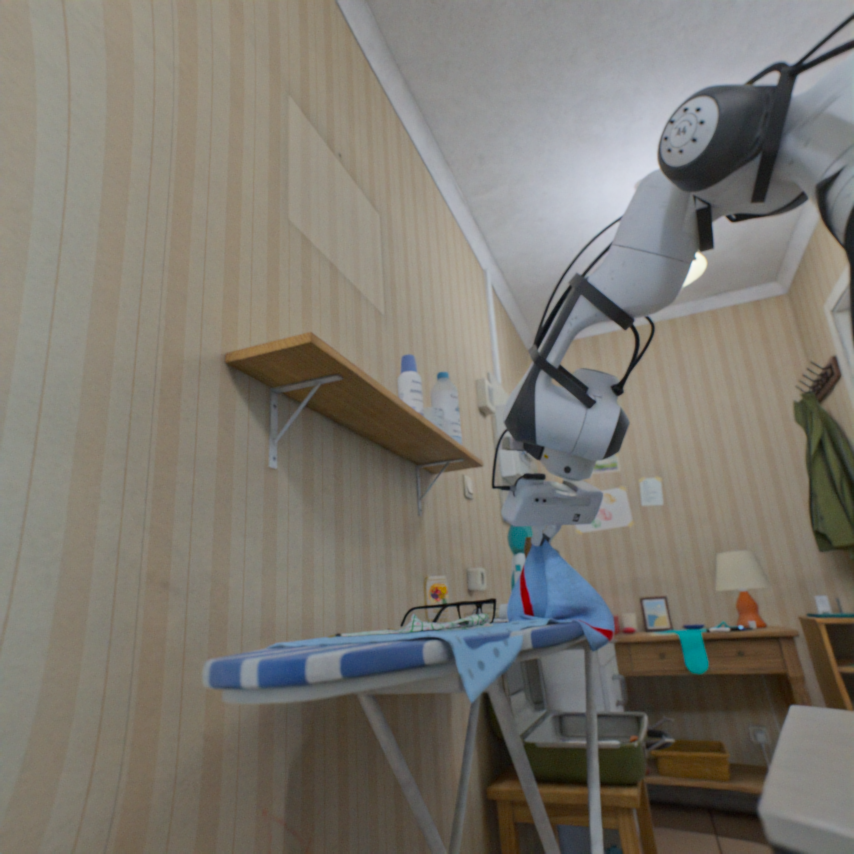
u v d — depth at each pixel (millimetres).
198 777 703
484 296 2685
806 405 2804
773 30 1802
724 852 2310
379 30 1666
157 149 815
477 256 2644
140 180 774
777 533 2893
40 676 554
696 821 2572
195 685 720
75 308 649
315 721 937
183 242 832
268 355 850
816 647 2562
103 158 725
